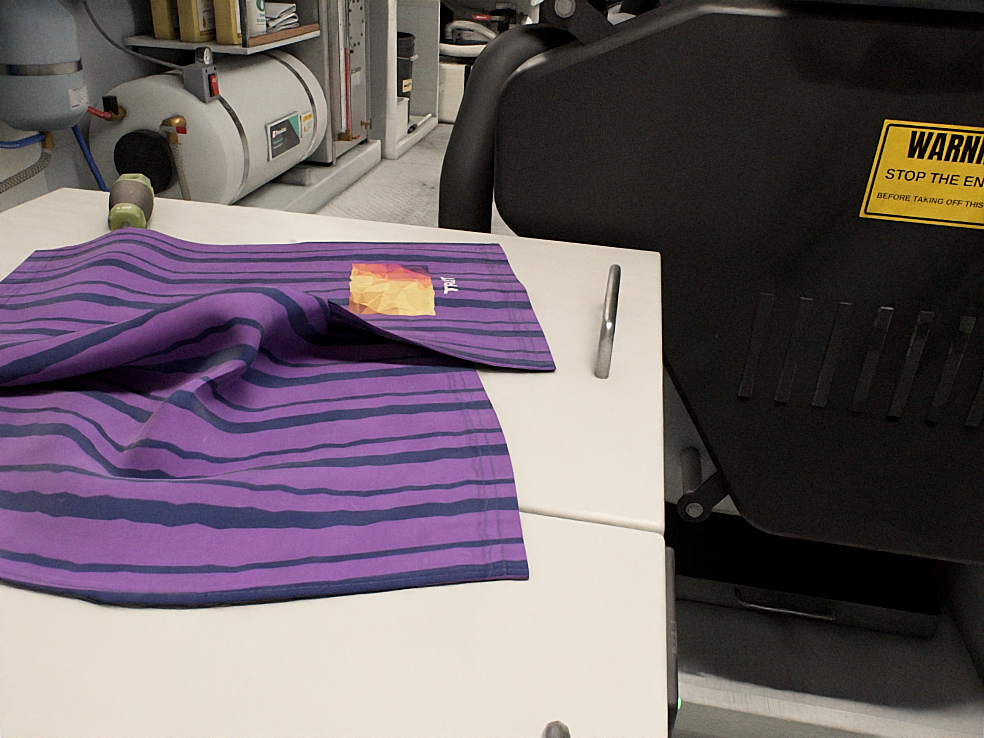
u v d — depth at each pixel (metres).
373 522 0.337
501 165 0.682
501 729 0.255
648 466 0.388
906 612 1.064
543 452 0.394
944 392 0.700
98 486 0.323
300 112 2.401
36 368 0.398
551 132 0.662
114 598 0.291
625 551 0.333
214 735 0.247
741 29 0.604
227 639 0.280
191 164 1.975
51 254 0.576
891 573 1.192
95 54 2.036
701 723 0.927
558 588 0.312
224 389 0.399
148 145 1.935
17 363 0.399
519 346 0.489
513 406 0.431
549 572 0.319
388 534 0.330
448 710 0.260
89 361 0.398
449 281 0.561
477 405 0.424
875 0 0.672
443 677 0.272
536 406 0.432
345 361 0.459
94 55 2.033
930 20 0.582
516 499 0.356
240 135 2.056
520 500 0.359
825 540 0.791
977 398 0.697
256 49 2.136
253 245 0.616
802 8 0.596
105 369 0.436
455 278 0.574
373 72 3.136
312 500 0.342
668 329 0.720
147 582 0.298
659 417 0.430
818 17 0.593
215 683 0.264
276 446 0.381
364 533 0.330
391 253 0.606
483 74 0.735
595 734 0.255
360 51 2.941
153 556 0.308
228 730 0.249
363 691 0.265
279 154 2.275
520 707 0.263
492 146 0.745
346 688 0.265
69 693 0.257
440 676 0.272
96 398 0.403
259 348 0.426
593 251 0.654
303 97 2.435
